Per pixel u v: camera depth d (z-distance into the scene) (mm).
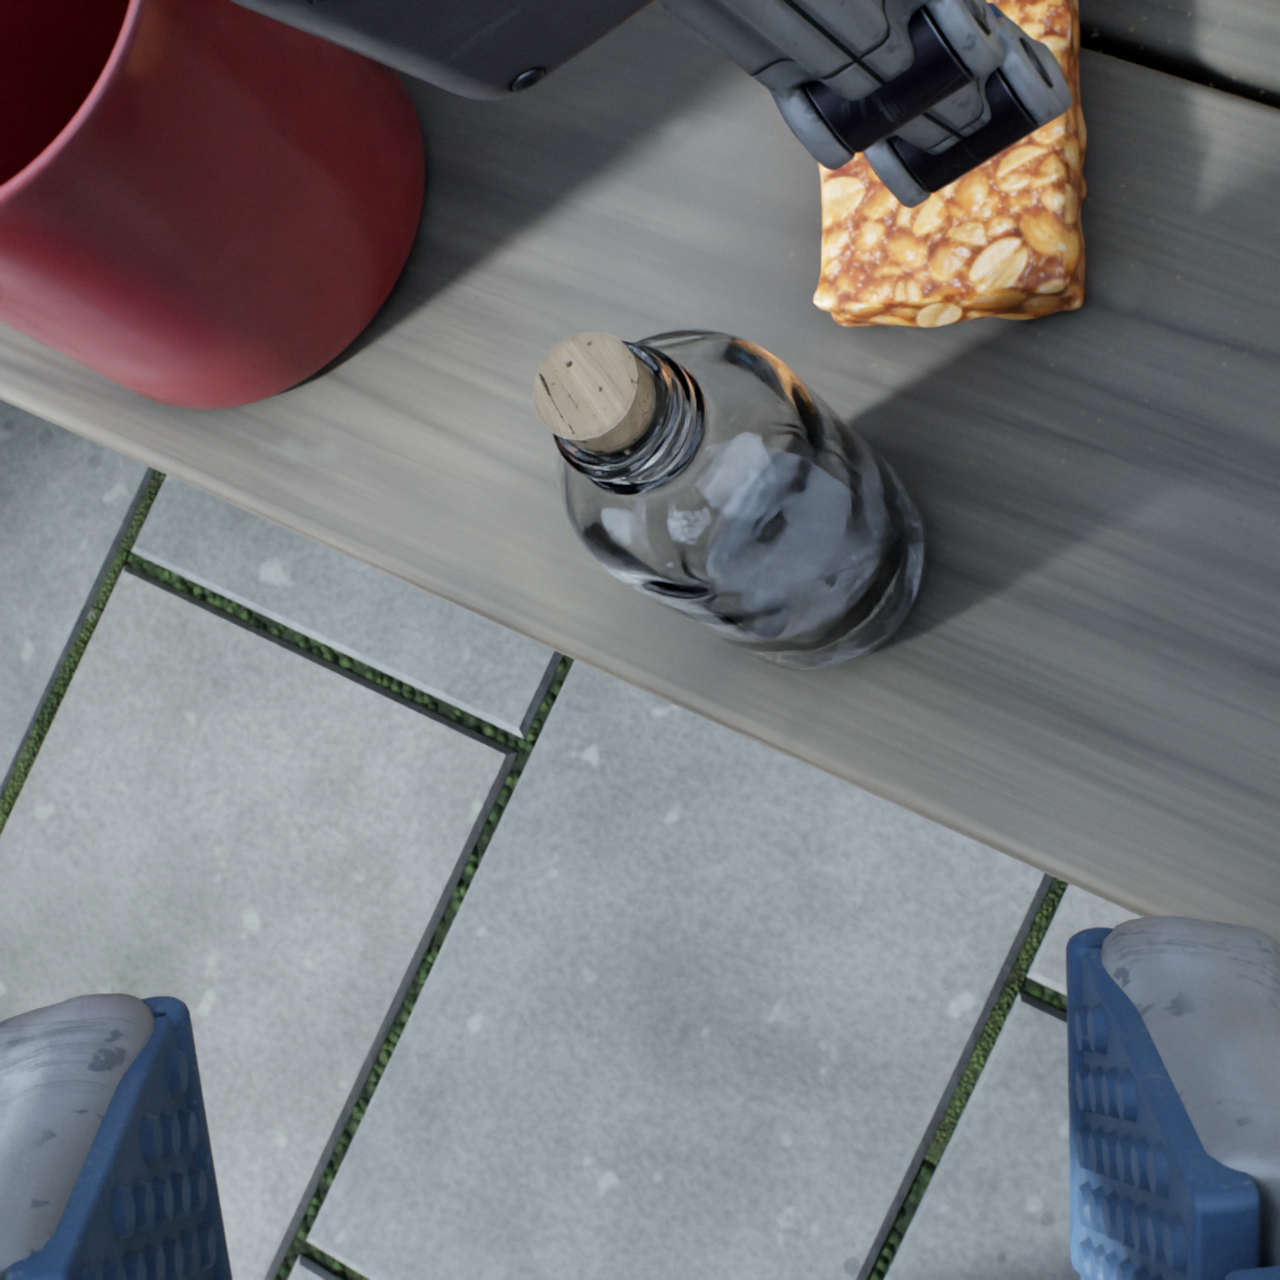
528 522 454
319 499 472
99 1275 135
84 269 414
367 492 468
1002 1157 1252
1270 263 411
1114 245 422
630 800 1364
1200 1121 136
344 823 1429
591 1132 1336
